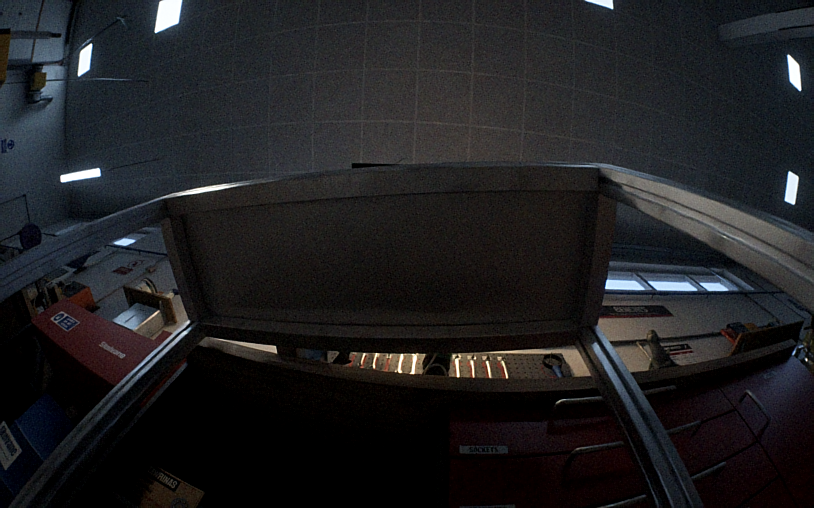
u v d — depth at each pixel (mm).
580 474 369
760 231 118
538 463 407
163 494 321
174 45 3161
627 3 2436
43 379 677
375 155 3485
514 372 1506
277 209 505
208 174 3759
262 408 630
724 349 1428
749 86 2309
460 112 3230
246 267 550
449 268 506
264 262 541
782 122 2265
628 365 1502
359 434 615
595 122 3053
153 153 3746
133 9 2915
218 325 562
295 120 3432
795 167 2415
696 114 2733
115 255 2665
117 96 3468
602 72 2836
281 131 3490
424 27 2946
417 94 3210
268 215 510
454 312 531
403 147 3424
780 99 2137
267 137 3529
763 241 116
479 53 2983
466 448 452
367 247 510
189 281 549
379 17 2946
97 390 540
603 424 463
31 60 2136
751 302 1994
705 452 313
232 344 615
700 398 450
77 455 196
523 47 2892
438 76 3124
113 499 263
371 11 2926
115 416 304
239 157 3645
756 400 331
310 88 3292
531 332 489
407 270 515
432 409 563
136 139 3696
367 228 499
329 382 567
